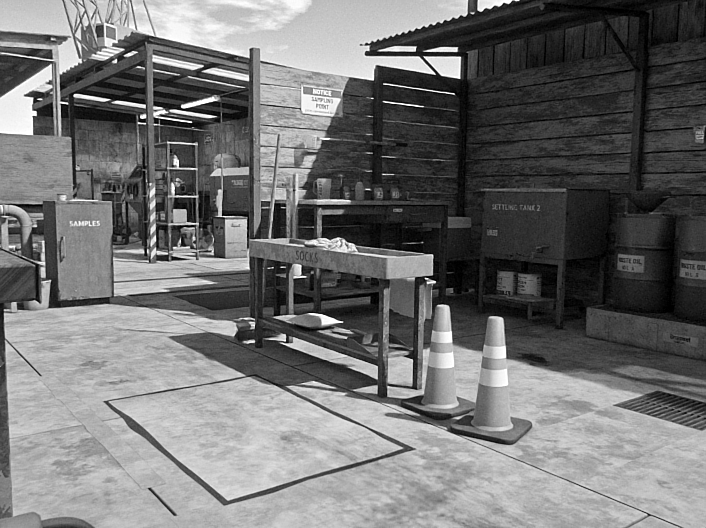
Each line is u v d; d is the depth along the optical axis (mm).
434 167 6028
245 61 9456
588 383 3326
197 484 2115
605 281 4976
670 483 2167
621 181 4955
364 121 5500
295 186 4609
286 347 4023
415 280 3142
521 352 3973
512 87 5729
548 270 5529
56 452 2360
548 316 4873
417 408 2838
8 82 10223
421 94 5852
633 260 4279
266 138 4958
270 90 4940
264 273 4124
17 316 4905
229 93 10973
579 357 3867
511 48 5832
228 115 14153
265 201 5002
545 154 5491
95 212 5329
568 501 2030
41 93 13433
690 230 3978
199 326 4623
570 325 4836
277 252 3699
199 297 5910
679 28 4641
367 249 3504
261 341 4008
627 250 4308
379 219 4932
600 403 3004
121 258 9303
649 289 4251
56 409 2826
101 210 5356
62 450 2379
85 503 1977
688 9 4585
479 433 2542
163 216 9284
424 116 5897
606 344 4221
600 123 5070
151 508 1951
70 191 6482
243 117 14154
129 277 7246
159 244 9433
